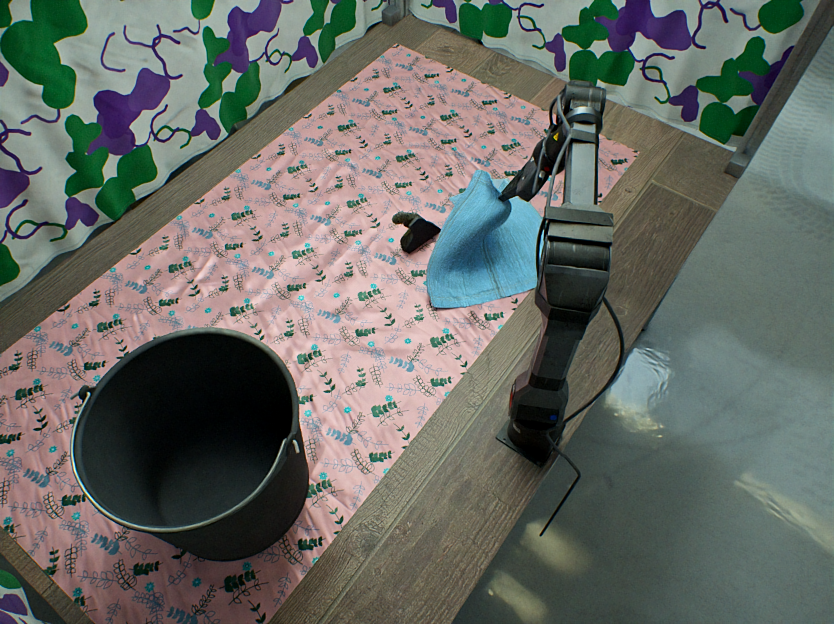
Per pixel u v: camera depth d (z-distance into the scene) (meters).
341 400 1.145
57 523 1.027
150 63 1.276
